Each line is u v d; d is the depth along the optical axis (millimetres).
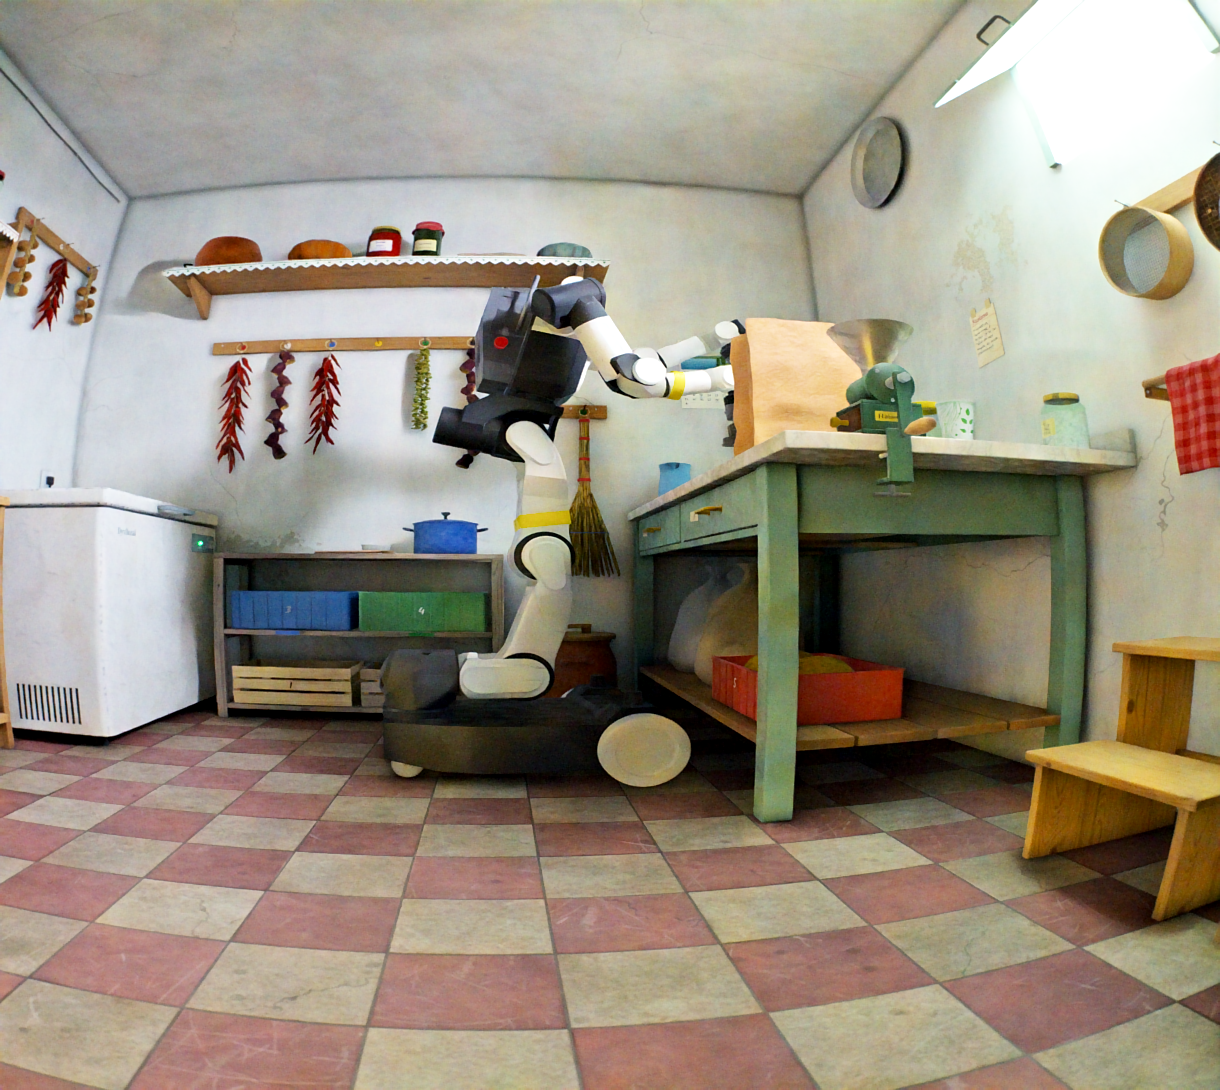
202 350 2878
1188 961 640
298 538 2885
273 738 2204
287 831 1334
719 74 2243
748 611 2277
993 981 709
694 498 2096
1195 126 1036
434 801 1618
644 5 1838
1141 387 1390
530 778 1852
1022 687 1827
